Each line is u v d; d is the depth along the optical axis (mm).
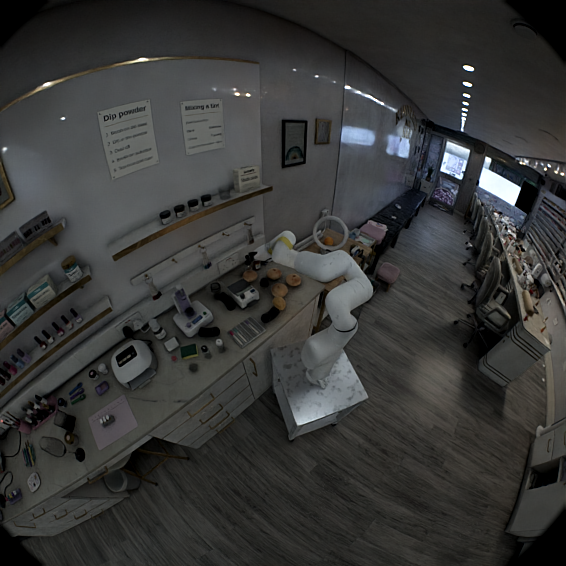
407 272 2759
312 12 480
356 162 1909
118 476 898
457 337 1908
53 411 565
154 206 798
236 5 401
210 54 546
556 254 1624
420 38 462
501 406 1182
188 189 880
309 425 1252
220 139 845
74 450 480
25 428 409
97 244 669
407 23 371
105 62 305
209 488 1034
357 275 648
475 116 1496
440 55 548
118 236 732
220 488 1044
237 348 965
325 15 496
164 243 927
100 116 424
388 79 1490
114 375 805
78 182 496
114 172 588
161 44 391
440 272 2774
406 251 3158
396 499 885
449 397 1429
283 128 1073
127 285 865
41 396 557
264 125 987
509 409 1119
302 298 1195
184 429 914
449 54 483
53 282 543
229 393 1087
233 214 1161
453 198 4852
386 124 2000
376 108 1662
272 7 448
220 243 1198
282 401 1388
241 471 1157
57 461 402
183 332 1002
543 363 1315
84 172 496
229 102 754
